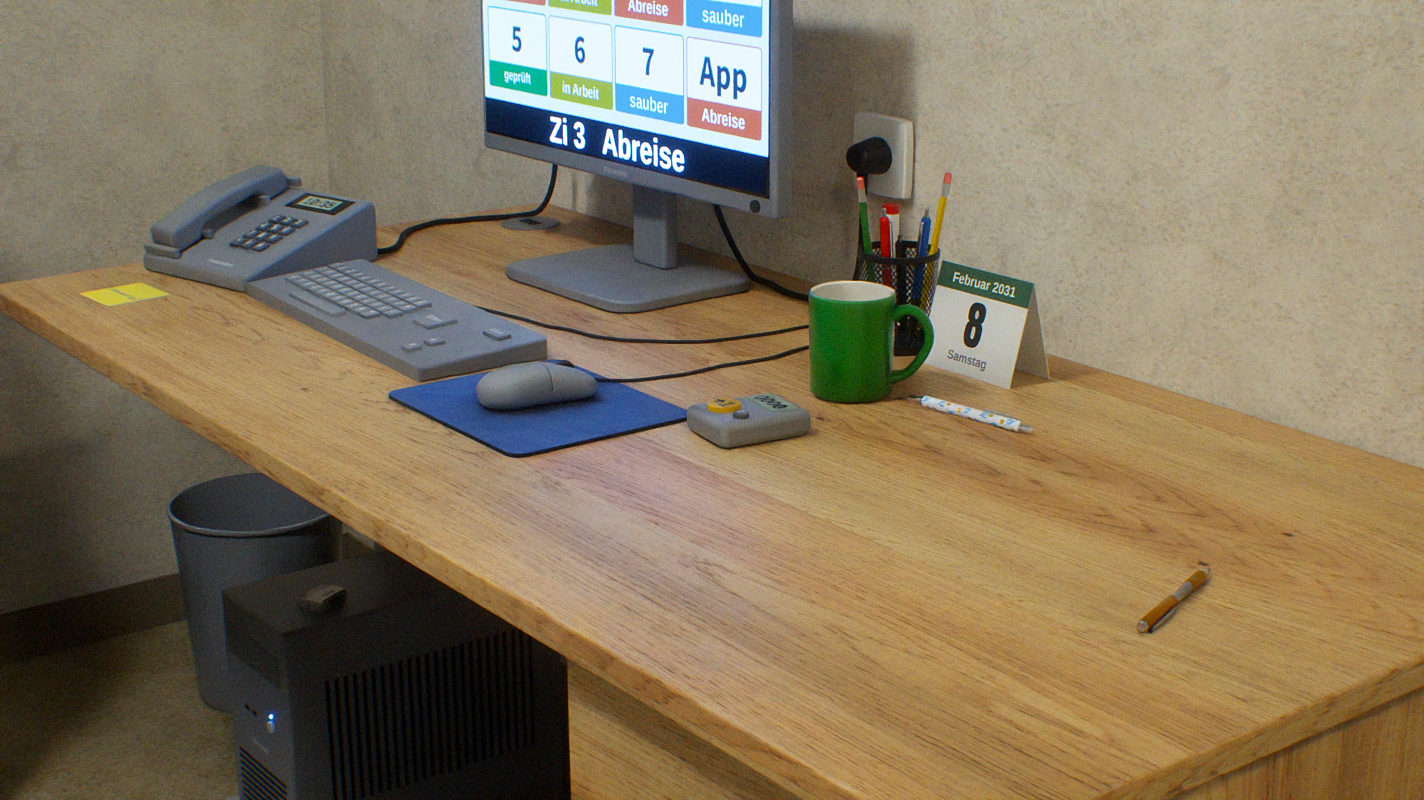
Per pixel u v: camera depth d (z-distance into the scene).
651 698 1.326
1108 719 1.258
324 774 2.416
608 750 1.422
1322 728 1.293
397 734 2.466
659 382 1.944
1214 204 1.845
